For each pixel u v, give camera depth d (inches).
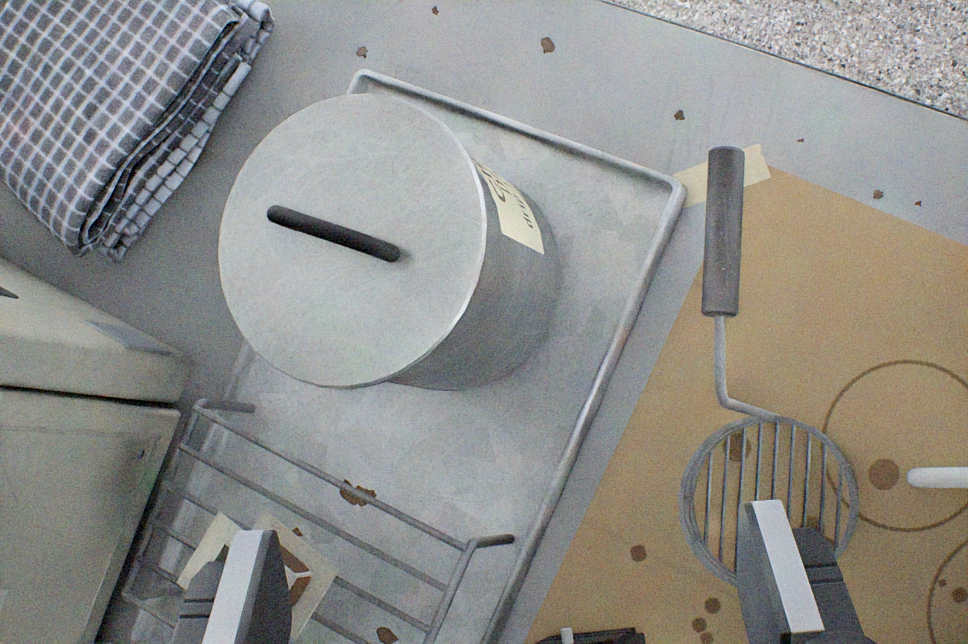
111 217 28.54
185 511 27.89
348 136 22.20
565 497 25.34
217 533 23.31
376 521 26.60
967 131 23.37
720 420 24.38
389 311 21.47
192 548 25.45
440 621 23.38
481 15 27.42
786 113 24.71
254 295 22.48
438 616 23.38
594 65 26.31
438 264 21.25
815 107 24.51
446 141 21.50
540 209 26.17
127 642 28.67
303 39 29.00
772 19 61.29
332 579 24.13
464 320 22.00
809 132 24.50
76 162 27.57
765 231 24.53
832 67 59.91
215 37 27.15
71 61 28.10
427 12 27.91
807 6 60.73
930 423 22.93
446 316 21.08
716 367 18.24
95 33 28.15
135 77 27.52
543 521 24.91
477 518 25.79
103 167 27.24
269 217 21.31
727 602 23.86
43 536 25.17
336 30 28.71
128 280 29.92
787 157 24.59
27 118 28.31
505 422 25.84
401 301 21.41
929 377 23.04
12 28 28.69
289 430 27.62
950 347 22.97
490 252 22.03
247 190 22.82
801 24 60.73
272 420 27.81
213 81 28.02
